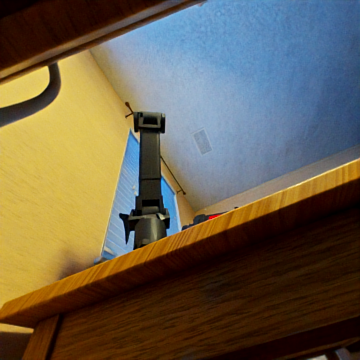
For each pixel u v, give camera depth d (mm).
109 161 968
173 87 1660
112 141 1108
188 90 1697
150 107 1739
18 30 65
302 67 1727
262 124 2047
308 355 725
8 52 68
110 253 703
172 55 1505
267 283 227
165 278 288
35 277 414
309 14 1475
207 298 244
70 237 546
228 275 253
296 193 233
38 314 307
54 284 301
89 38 81
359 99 2040
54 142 649
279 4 1406
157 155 430
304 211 235
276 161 2434
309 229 250
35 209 481
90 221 652
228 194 2698
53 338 293
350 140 2406
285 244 250
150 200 385
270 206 236
